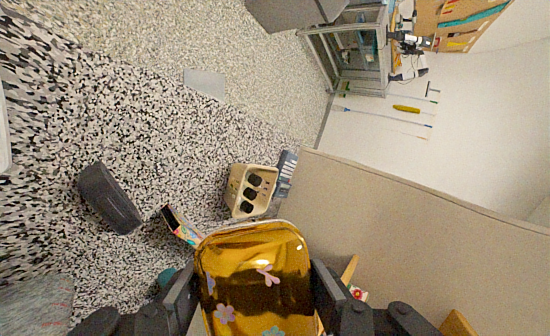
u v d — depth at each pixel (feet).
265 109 5.609
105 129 0.789
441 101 5.565
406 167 6.441
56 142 0.614
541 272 0.955
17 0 1.553
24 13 1.580
